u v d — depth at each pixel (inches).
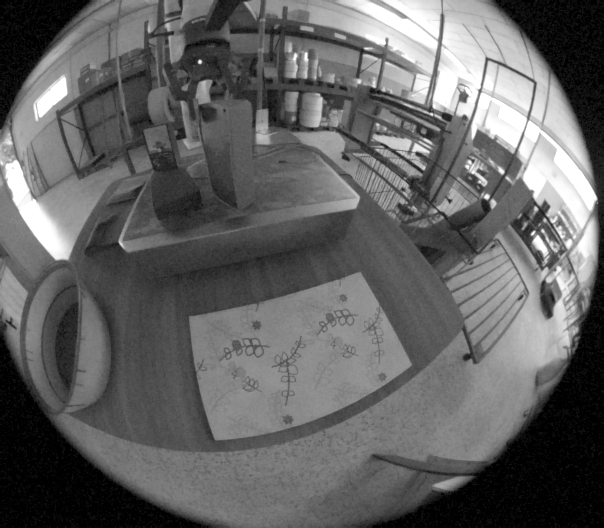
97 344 5.84
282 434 6.23
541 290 39.28
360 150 119.24
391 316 11.97
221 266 14.25
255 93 155.66
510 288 47.02
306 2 82.44
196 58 5.99
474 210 20.18
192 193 10.89
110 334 8.29
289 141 22.78
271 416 7.00
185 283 12.77
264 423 6.62
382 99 78.79
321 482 12.43
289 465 16.82
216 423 6.15
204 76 6.88
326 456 18.60
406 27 91.31
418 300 12.85
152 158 14.87
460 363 30.69
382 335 10.81
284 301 12.51
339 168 28.11
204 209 12.09
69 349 5.25
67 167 99.90
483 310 42.08
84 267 11.48
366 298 12.91
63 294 7.38
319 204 13.31
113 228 15.56
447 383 27.42
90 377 3.79
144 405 5.61
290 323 11.40
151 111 26.61
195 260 11.65
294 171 16.58
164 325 10.15
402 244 17.35
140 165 102.37
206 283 13.03
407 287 13.77
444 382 27.95
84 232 14.70
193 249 10.85
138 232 10.09
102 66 50.03
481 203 20.08
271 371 9.07
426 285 13.88
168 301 11.49
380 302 12.83
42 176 74.14
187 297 12.00
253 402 7.55
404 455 14.56
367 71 159.94
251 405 7.39
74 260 11.60
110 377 5.92
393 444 18.30
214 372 8.55
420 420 21.64
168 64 5.23
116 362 6.99
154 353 8.55
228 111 7.03
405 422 22.43
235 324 11.00
